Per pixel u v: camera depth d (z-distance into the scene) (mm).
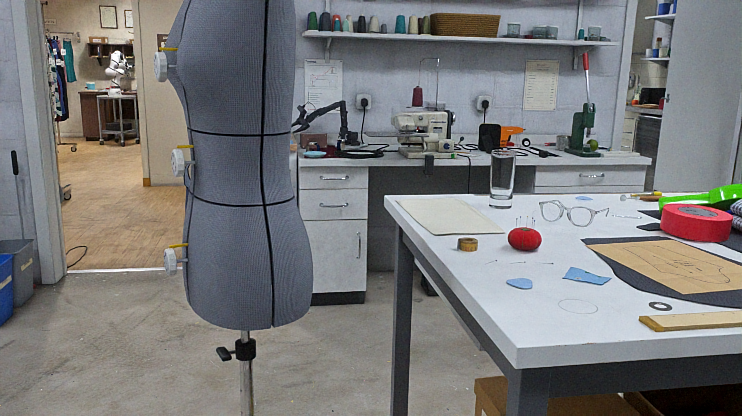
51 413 2187
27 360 2564
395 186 3648
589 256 1189
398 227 1651
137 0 5735
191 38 962
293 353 2685
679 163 4964
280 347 2738
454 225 1374
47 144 3356
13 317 2983
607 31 3696
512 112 3706
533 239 1193
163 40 5858
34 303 3159
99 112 8838
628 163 3259
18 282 3074
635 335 838
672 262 1153
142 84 5913
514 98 3688
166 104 6012
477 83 3625
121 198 5580
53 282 3435
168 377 2455
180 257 3951
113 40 9404
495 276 1061
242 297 1032
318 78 3446
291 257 1061
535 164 3164
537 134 3769
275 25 960
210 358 2621
